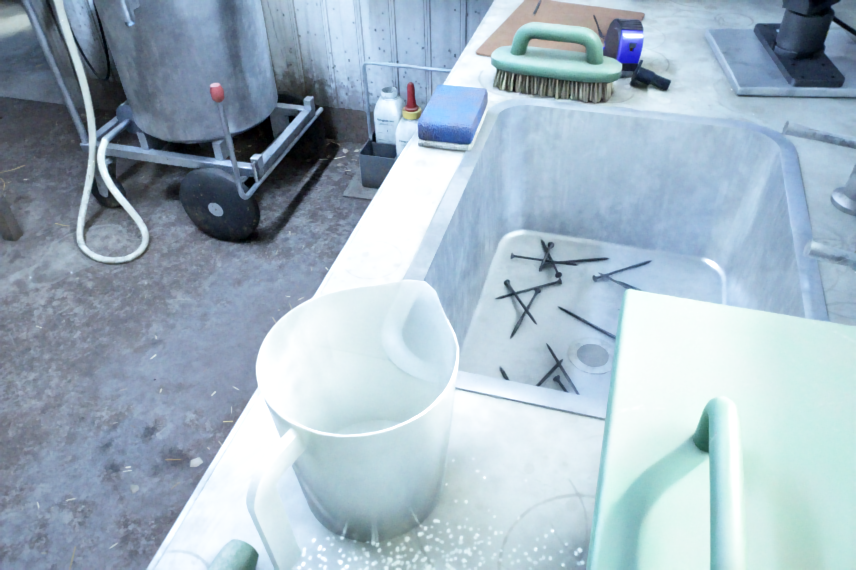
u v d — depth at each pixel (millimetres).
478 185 864
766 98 946
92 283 2075
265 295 2016
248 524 491
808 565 246
